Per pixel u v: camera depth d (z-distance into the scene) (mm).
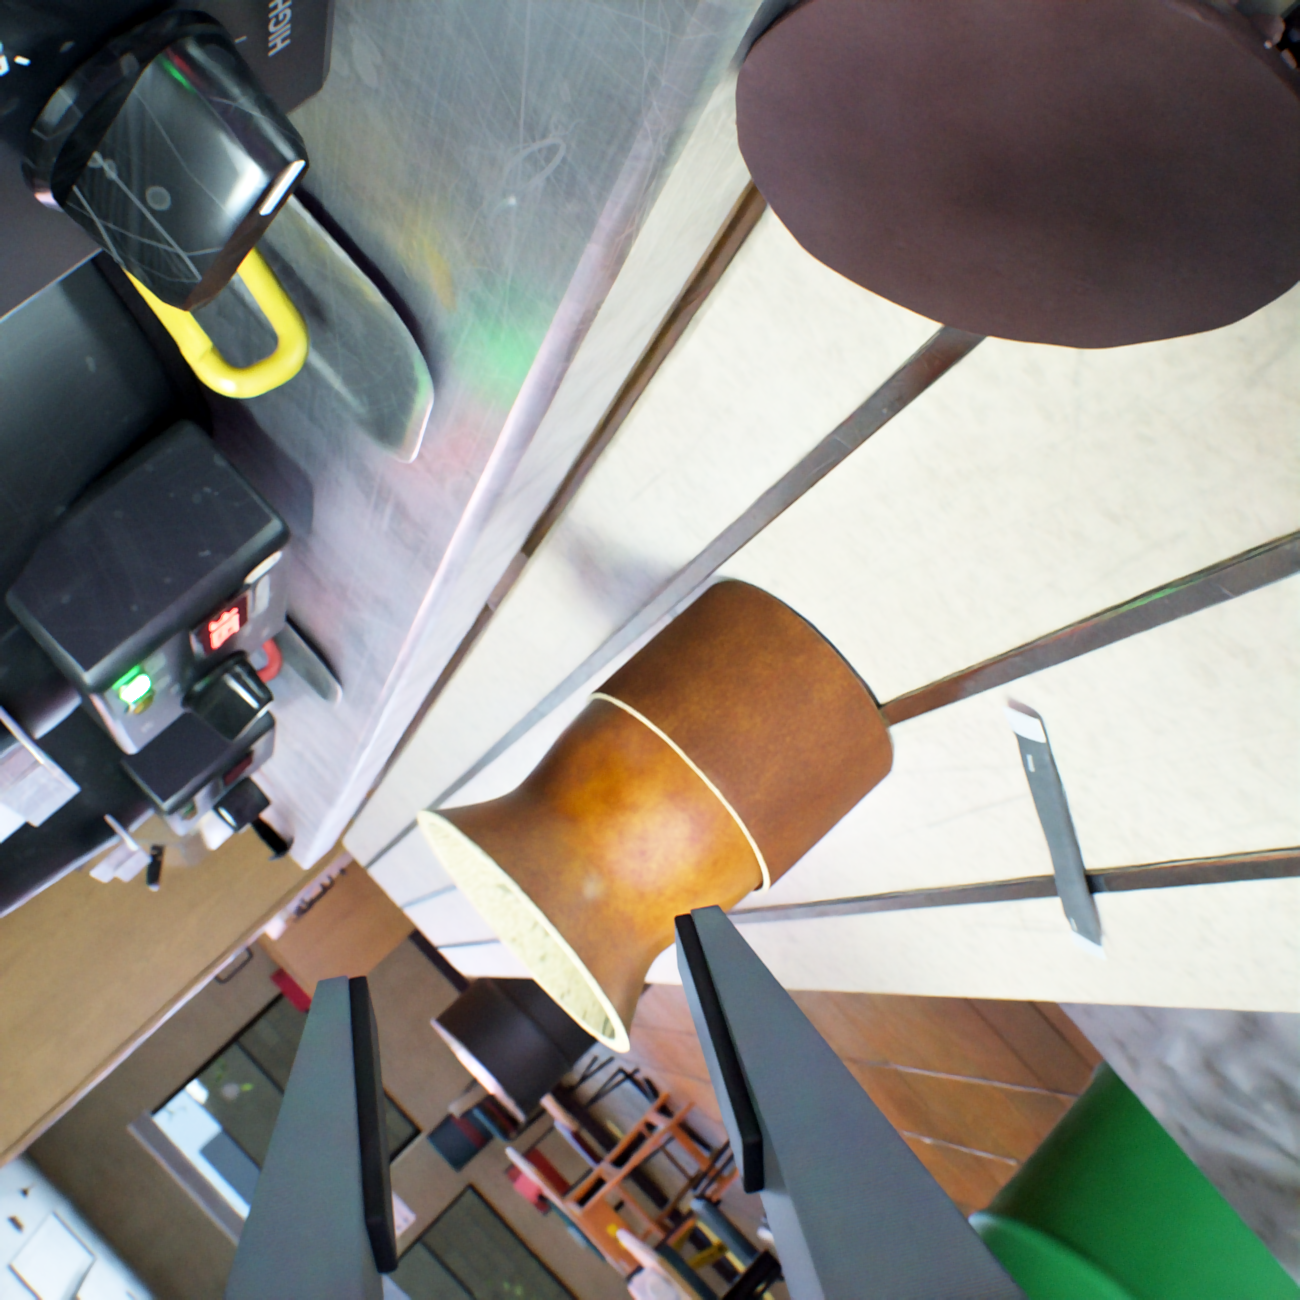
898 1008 3959
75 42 212
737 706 499
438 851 538
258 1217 149
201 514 574
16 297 260
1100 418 331
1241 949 447
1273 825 390
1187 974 485
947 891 582
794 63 242
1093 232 256
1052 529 373
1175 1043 857
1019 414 351
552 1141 12160
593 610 672
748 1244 6122
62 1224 10418
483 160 313
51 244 254
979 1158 4381
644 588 607
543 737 899
